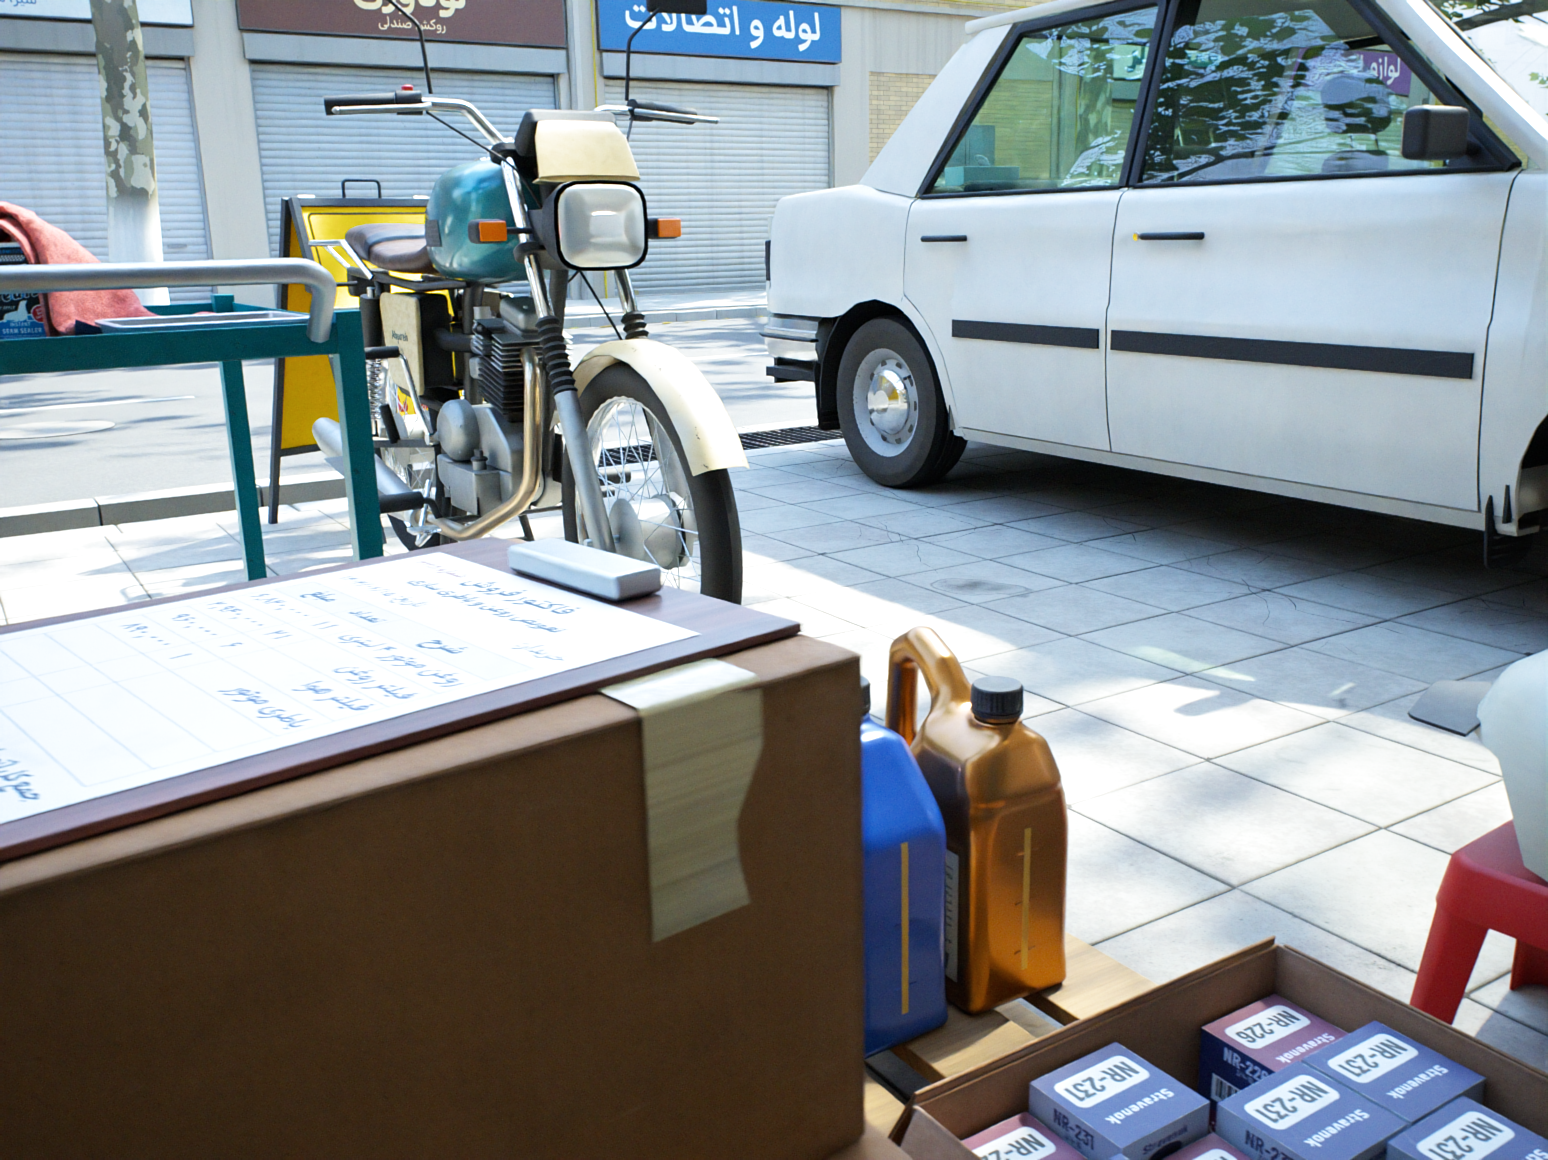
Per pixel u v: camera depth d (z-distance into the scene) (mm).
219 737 398
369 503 1333
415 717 412
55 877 326
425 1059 399
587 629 499
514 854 406
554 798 412
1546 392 2514
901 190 4090
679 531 2311
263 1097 369
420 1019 396
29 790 362
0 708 427
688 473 2109
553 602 537
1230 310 3083
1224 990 1024
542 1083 428
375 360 3143
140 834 346
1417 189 2690
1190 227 3154
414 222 3909
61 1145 338
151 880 341
